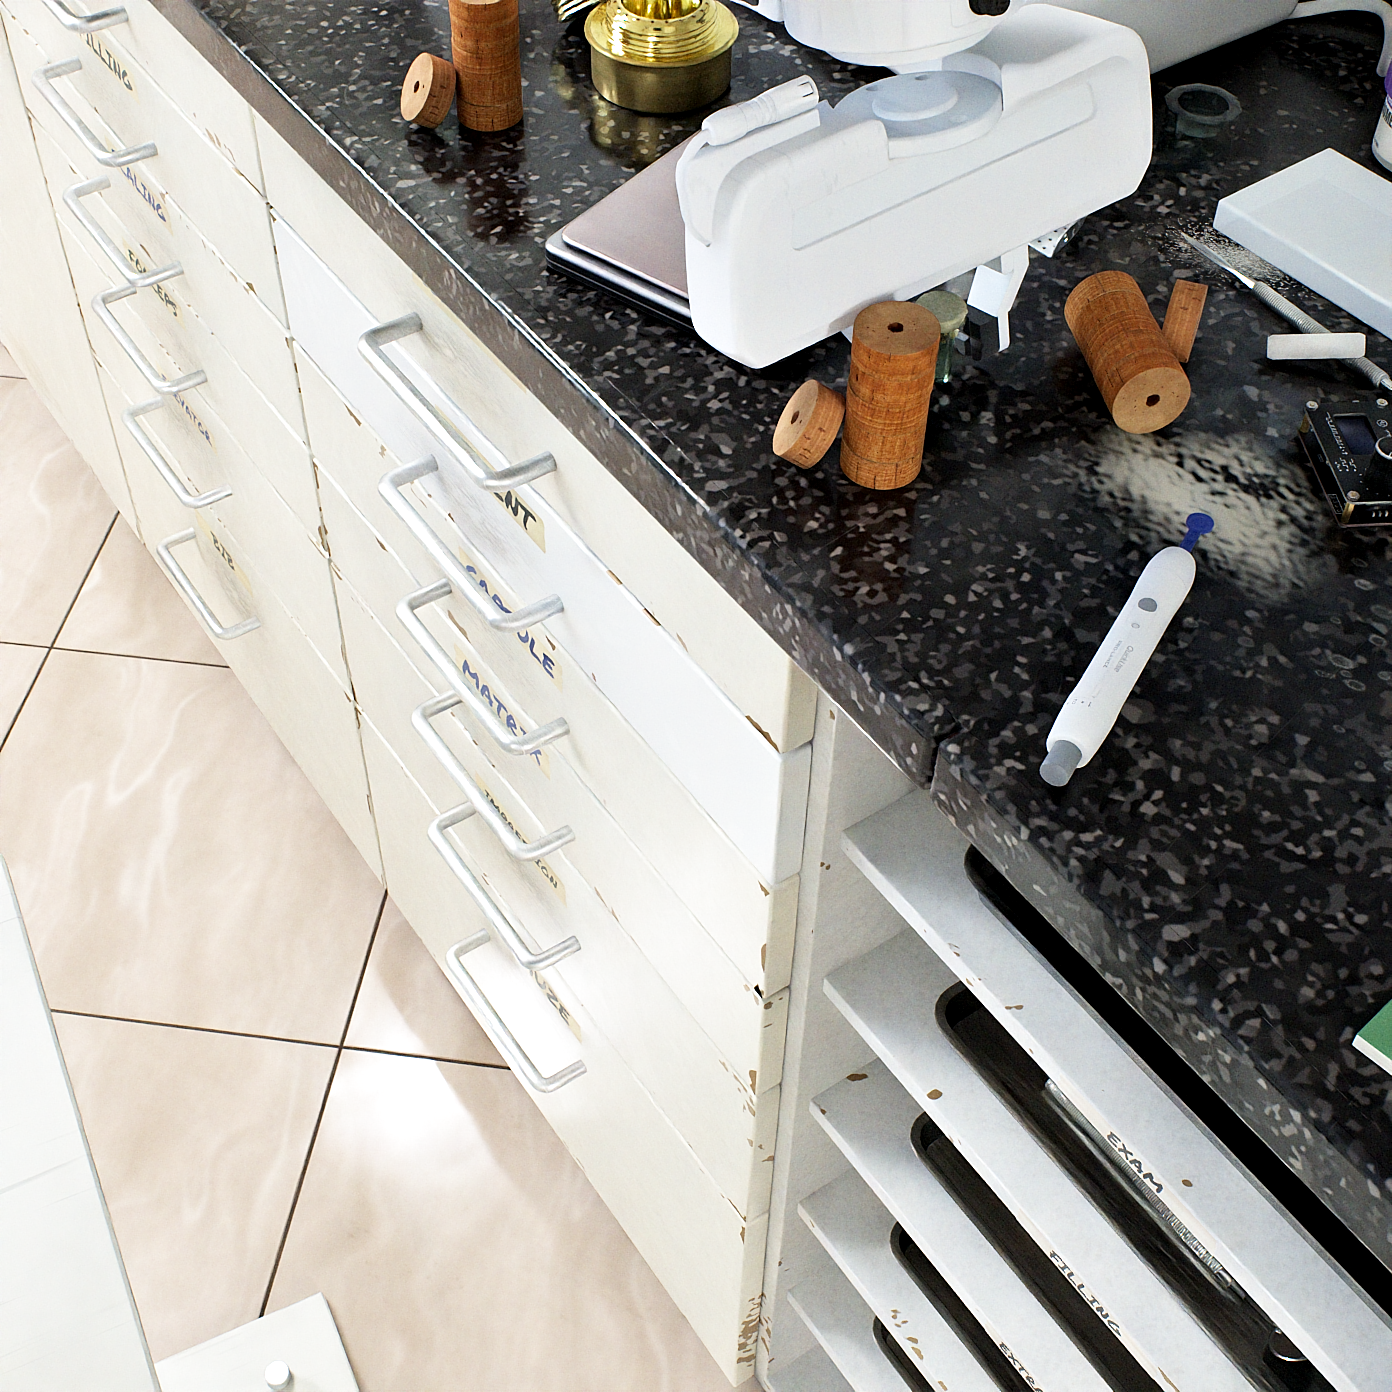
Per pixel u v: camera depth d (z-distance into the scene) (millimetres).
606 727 955
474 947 1321
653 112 903
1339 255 804
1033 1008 777
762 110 655
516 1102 1536
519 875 1199
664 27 881
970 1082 884
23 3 1353
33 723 1811
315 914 1662
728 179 657
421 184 863
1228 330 792
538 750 1061
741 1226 1108
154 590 1935
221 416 1361
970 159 700
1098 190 737
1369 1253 701
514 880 1214
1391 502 699
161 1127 1519
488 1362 1390
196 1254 1445
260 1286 1428
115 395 1650
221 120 1077
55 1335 686
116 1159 1499
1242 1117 573
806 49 948
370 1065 1559
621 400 758
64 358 1777
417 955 1633
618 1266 1441
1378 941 582
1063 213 733
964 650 665
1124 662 639
